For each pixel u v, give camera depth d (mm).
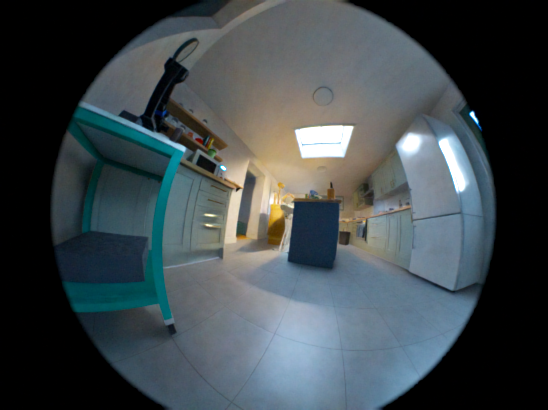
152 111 139
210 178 846
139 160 207
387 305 278
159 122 257
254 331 268
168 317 144
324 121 1191
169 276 434
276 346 203
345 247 2505
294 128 1465
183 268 600
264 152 2291
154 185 410
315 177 3193
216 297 432
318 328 281
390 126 728
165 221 506
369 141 1219
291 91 816
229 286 575
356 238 2406
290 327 302
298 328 294
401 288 357
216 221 957
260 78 658
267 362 135
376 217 1550
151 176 340
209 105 974
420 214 470
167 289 325
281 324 320
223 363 104
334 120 1113
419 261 392
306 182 3701
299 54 332
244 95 898
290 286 682
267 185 3233
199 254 817
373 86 377
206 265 784
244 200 3721
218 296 446
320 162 2345
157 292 147
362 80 382
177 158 215
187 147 919
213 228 924
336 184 3364
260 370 104
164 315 136
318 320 332
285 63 456
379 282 557
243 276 756
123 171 210
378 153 1374
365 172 2169
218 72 504
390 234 1071
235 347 176
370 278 669
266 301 488
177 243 587
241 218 3639
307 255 1200
